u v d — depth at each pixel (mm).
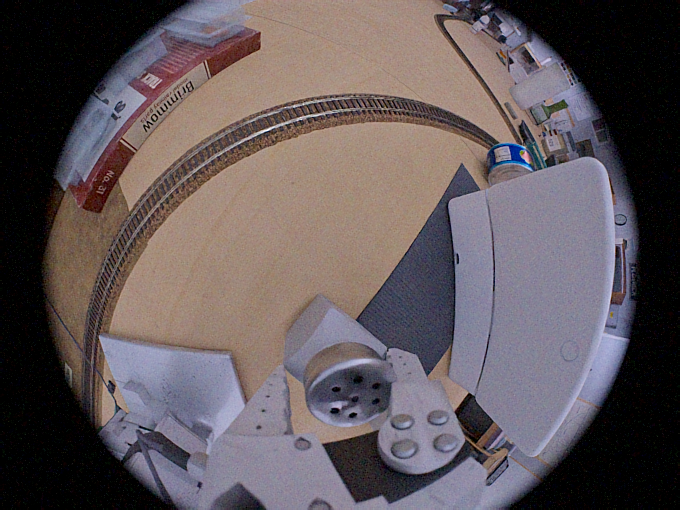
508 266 119
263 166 144
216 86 120
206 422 116
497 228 127
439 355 198
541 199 74
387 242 176
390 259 177
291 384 156
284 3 118
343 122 159
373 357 71
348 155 163
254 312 147
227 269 140
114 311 98
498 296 133
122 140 72
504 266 124
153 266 118
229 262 140
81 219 74
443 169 195
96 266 87
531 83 222
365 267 171
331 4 142
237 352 142
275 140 143
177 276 126
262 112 135
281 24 127
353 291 168
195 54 79
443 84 205
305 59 144
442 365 206
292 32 134
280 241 151
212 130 127
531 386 74
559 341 59
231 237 140
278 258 151
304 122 146
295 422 157
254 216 145
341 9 148
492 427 946
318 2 134
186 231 128
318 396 64
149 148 105
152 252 117
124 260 102
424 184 187
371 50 167
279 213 150
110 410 74
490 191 126
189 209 128
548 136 373
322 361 74
